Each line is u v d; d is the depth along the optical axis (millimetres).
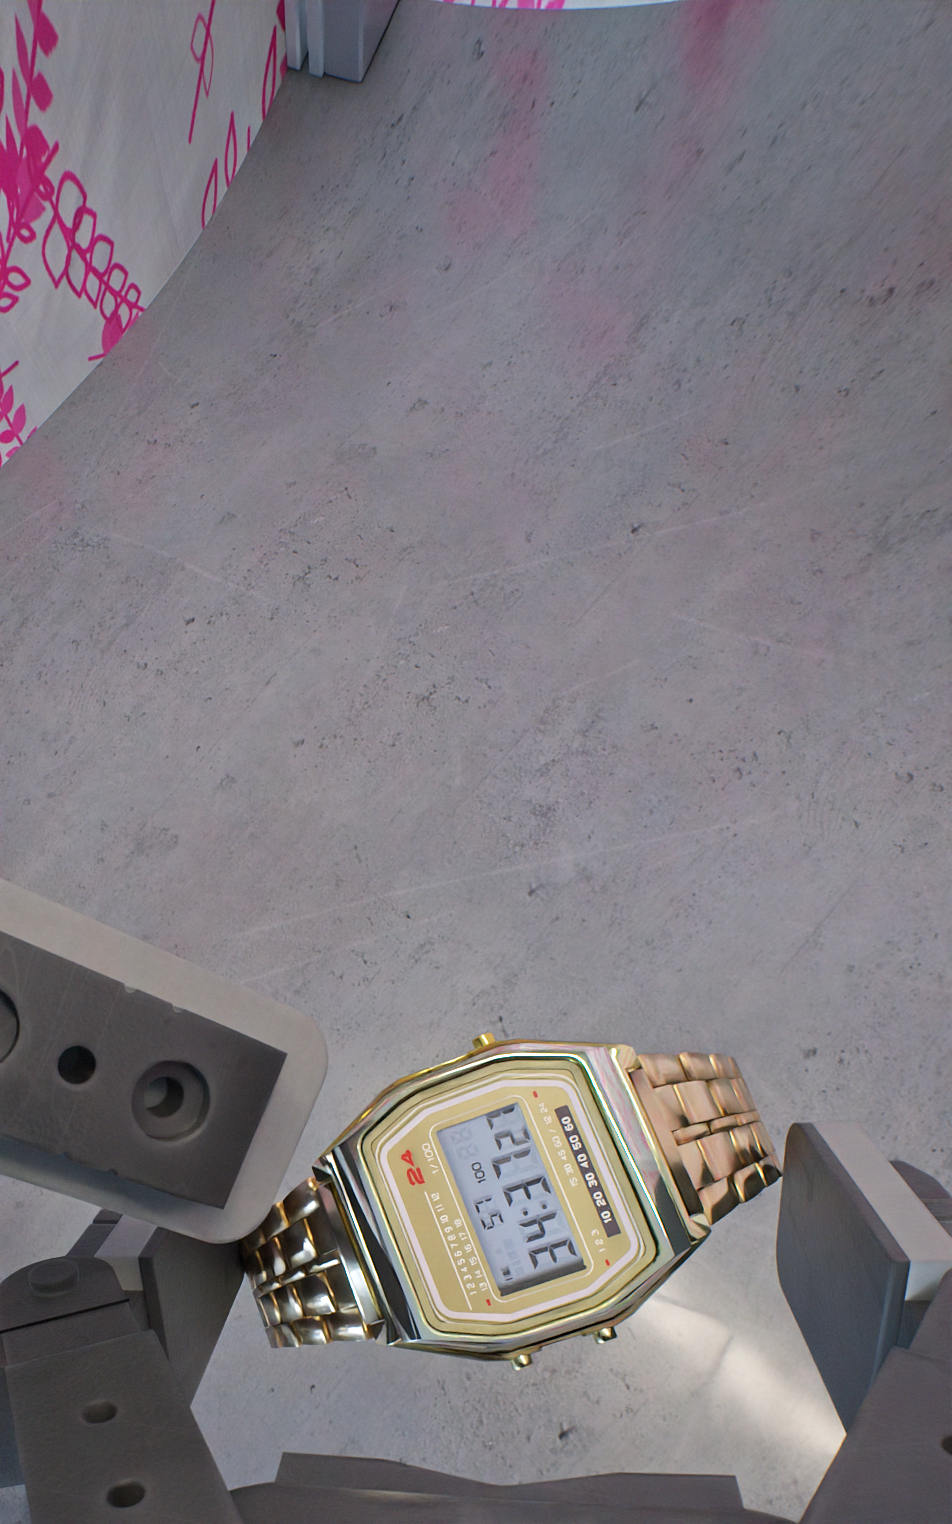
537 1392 380
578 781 435
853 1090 366
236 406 568
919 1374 61
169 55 567
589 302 497
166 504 565
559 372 493
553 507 474
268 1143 89
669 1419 362
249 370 572
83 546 579
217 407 573
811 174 468
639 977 405
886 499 417
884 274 444
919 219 445
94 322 603
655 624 440
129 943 81
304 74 607
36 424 623
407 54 578
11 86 524
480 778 452
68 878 520
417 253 547
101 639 554
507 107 544
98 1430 69
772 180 475
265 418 557
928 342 429
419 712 471
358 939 453
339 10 580
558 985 416
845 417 433
